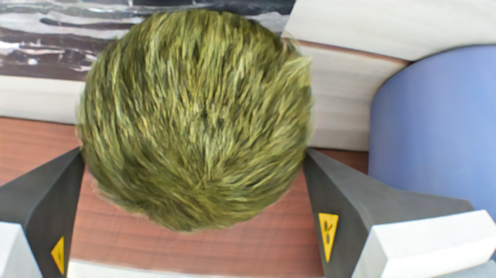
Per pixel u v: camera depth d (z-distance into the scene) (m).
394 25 0.140
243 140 0.108
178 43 0.107
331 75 0.179
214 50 0.104
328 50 0.163
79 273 0.229
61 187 0.108
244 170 0.111
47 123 0.240
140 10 0.138
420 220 0.090
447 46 0.149
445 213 0.092
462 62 0.140
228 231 0.234
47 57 0.167
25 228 0.078
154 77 0.102
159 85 0.109
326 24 0.144
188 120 0.102
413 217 0.091
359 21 0.141
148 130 0.100
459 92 0.136
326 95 0.198
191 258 0.224
